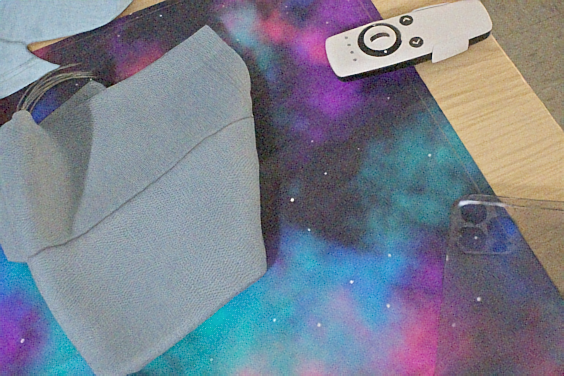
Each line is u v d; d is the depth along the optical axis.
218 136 0.517
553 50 1.463
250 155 0.515
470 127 0.524
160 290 0.478
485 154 0.511
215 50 0.581
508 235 0.478
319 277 0.482
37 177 0.504
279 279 0.486
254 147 0.523
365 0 0.596
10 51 0.621
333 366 0.452
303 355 0.458
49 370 0.477
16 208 0.490
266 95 0.562
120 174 0.531
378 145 0.526
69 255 0.489
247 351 0.464
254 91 0.566
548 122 0.517
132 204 0.506
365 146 0.527
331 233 0.497
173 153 0.524
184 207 0.498
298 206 0.511
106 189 0.524
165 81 0.577
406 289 0.470
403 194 0.504
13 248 0.512
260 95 0.563
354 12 0.591
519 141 0.513
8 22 0.639
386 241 0.488
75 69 0.603
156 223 0.499
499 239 0.478
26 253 0.486
